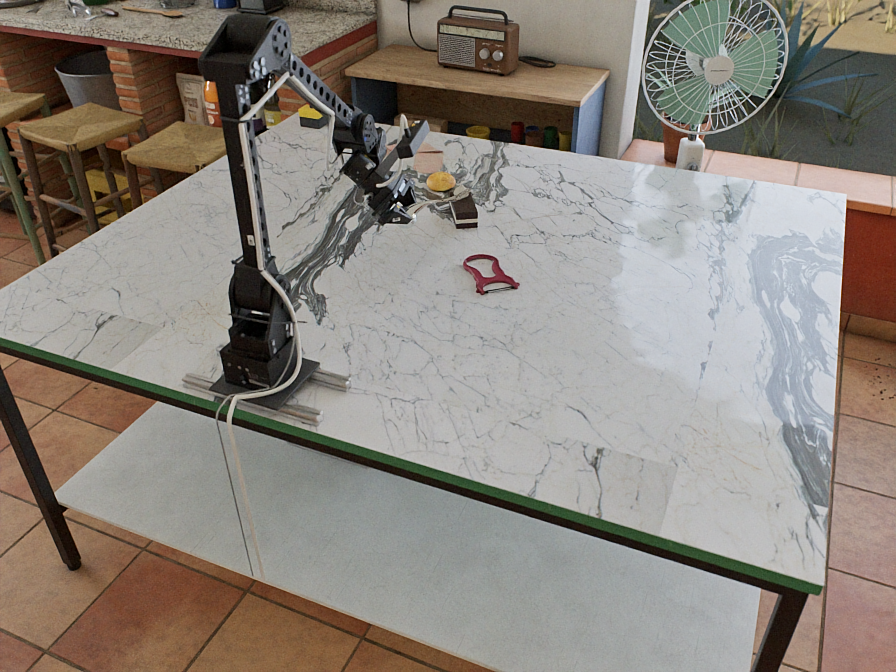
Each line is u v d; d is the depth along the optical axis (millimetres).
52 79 3361
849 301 2793
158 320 1578
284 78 1230
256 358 1317
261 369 1318
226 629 1880
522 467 1235
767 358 1459
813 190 2041
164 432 2107
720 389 1387
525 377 1419
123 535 2116
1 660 1819
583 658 1559
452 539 1804
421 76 2654
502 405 1357
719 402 1359
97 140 2693
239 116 1143
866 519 2139
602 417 1330
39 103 3009
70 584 1988
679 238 1837
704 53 2205
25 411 2533
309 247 1817
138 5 3085
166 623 1895
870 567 2011
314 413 1318
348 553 1774
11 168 2900
